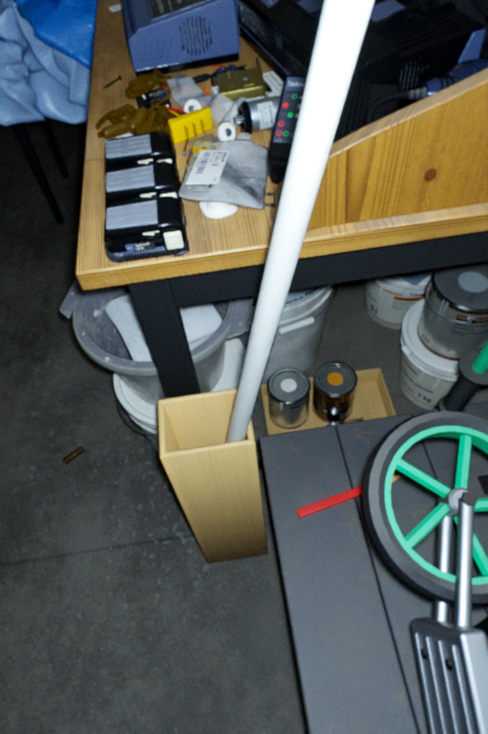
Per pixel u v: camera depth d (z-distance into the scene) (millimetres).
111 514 1196
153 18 771
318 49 287
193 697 976
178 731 947
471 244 665
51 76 1371
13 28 1272
